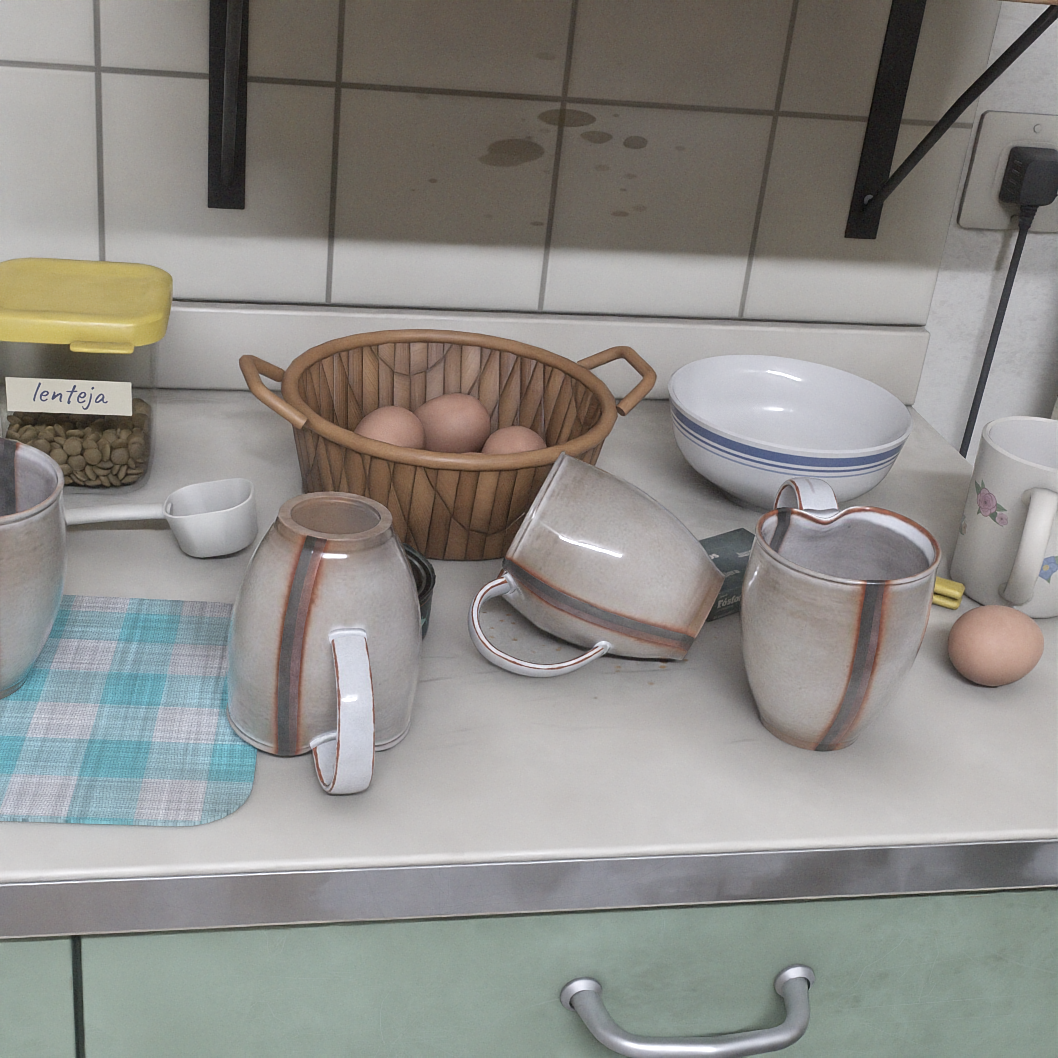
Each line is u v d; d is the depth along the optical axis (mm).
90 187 993
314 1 965
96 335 849
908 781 733
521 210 1054
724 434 921
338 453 854
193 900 634
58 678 732
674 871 676
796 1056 797
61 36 948
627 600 760
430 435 964
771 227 1094
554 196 1054
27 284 893
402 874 648
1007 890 768
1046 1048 831
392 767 701
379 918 659
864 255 1118
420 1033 739
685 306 1110
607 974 744
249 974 702
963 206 1113
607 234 1074
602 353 972
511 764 712
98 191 996
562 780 705
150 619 787
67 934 632
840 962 770
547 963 733
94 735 695
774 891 692
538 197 1052
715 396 1036
